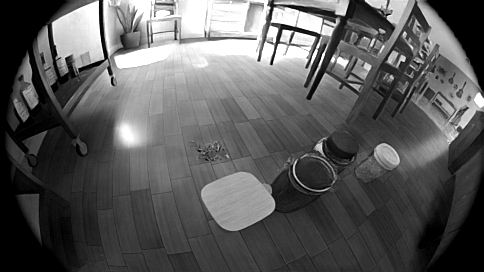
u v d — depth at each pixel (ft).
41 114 0.982
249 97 2.787
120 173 1.420
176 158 1.700
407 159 2.230
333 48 2.073
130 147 1.690
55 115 0.879
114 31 4.416
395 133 2.833
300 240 1.197
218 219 0.745
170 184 1.465
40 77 0.497
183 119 2.167
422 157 2.380
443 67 7.570
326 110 2.884
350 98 3.601
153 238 1.029
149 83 2.833
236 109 2.479
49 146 1.314
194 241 1.097
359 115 3.024
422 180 1.851
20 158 0.640
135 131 1.883
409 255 0.811
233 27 6.167
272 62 4.253
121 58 4.133
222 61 4.076
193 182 1.527
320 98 3.217
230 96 2.734
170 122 2.092
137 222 1.100
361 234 1.215
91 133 1.711
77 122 1.800
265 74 3.699
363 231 1.241
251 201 0.847
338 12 1.545
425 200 1.502
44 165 1.074
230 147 1.922
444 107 9.618
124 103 2.284
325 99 3.230
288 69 4.286
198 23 6.264
